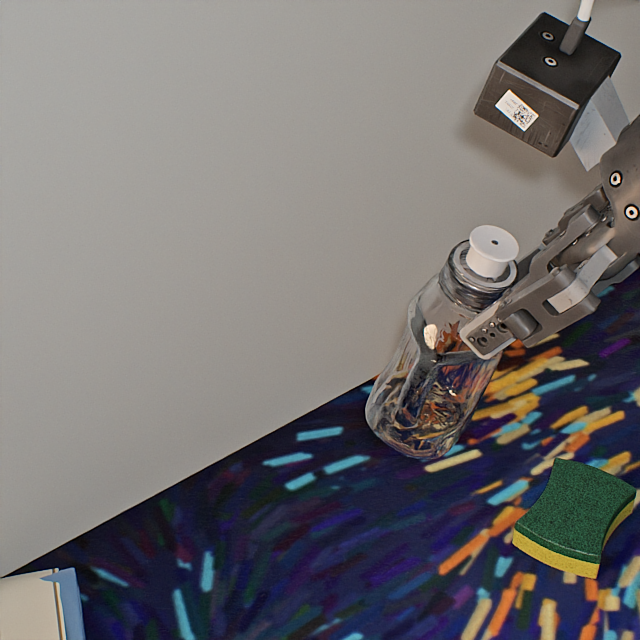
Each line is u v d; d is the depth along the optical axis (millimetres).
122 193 948
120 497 1120
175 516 1129
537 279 717
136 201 960
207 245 1026
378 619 1053
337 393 1227
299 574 1085
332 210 1092
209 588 1075
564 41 679
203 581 1080
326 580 1080
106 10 860
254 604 1064
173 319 1046
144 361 1051
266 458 1176
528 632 1043
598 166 1289
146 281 1007
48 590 1025
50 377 999
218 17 917
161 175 961
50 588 1026
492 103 673
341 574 1085
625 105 1263
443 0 1041
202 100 947
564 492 1110
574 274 669
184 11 897
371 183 1103
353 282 1157
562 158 1247
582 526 1084
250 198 1028
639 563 1091
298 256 1096
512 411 1216
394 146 1096
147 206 969
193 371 1092
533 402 1224
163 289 1022
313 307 1142
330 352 1189
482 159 1175
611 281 708
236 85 959
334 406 1222
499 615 1055
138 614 1057
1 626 1005
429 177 1144
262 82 973
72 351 999
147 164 948
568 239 706
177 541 1110
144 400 1075
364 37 1011
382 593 1071
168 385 1083
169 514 1130
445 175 1156
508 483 1154
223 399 1134
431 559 1095
